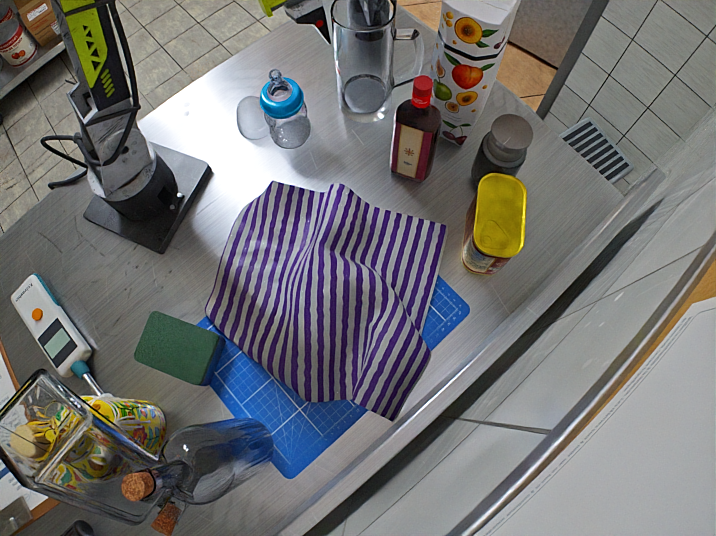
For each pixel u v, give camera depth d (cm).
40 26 158.5
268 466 48.6
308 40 67.4
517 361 44.3
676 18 88.7
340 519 42.8
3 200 159.8
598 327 29.3
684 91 100.4
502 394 36.6
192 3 189.3
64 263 56.6
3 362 52.0
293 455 48.8
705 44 86.9
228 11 186.4
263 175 59.9
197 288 55.2
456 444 34.0
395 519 27.9
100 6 31.8
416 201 58.3
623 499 9.3
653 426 11.0
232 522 46.7
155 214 56.6
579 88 130.4
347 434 49.7
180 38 182.2
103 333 53.6
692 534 6.5
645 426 11.3
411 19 68.5
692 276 17.1
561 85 135.5
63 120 170.7
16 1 160.4
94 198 57.7
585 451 13.2
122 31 34.3
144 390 51.4
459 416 43.7
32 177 162.5
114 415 39.7
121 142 44.2
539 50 168.1
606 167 111.0
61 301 55.0
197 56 178.3
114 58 36.8
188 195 57.4
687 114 104.1
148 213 55.6
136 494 25.3
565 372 26.9
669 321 16.5
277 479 48.2
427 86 42.7
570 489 11.9
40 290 53.1
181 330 50.1
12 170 164.1
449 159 60.2
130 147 46.5
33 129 170.2
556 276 46.2
